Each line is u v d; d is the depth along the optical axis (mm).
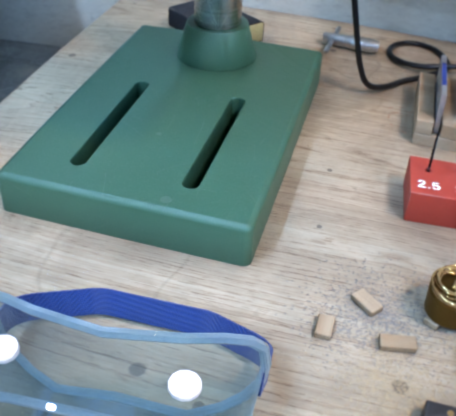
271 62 633
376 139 595
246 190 469
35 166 485
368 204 518
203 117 546
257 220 450
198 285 443
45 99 635
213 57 608
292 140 551
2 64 916
